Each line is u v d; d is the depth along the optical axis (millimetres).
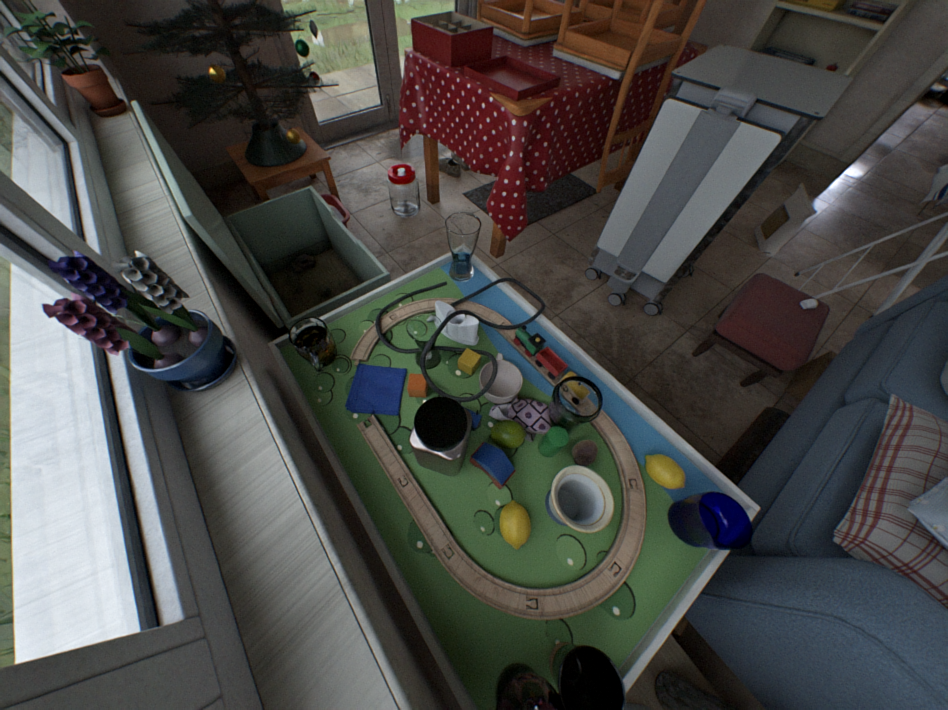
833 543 580
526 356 753
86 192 693
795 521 616
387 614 493
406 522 575
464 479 616
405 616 585
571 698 428
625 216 1274
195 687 277
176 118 1809
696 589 509
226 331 592
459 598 517
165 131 1818
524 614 500
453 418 502
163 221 761
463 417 503
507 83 1228
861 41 1892
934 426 597
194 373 481
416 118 1547
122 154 927
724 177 983
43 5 1027
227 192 2109
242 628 365
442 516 581
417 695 406
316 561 401
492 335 799
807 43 2056
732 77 974
